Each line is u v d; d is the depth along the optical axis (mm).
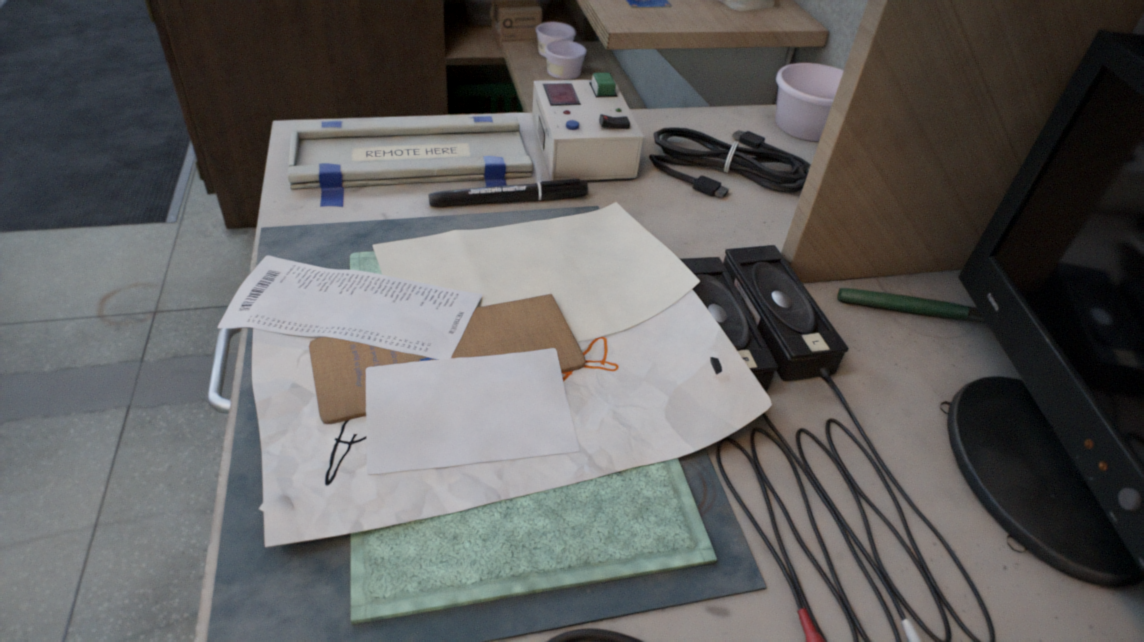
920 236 568
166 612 1139
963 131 505
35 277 1673
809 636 358
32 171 1975
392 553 375
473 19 1858
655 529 397
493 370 468
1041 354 423
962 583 394
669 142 727
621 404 460
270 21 1544
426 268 544
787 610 375
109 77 2395
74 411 1407
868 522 416
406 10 1588
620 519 400
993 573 400
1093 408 383
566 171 647
